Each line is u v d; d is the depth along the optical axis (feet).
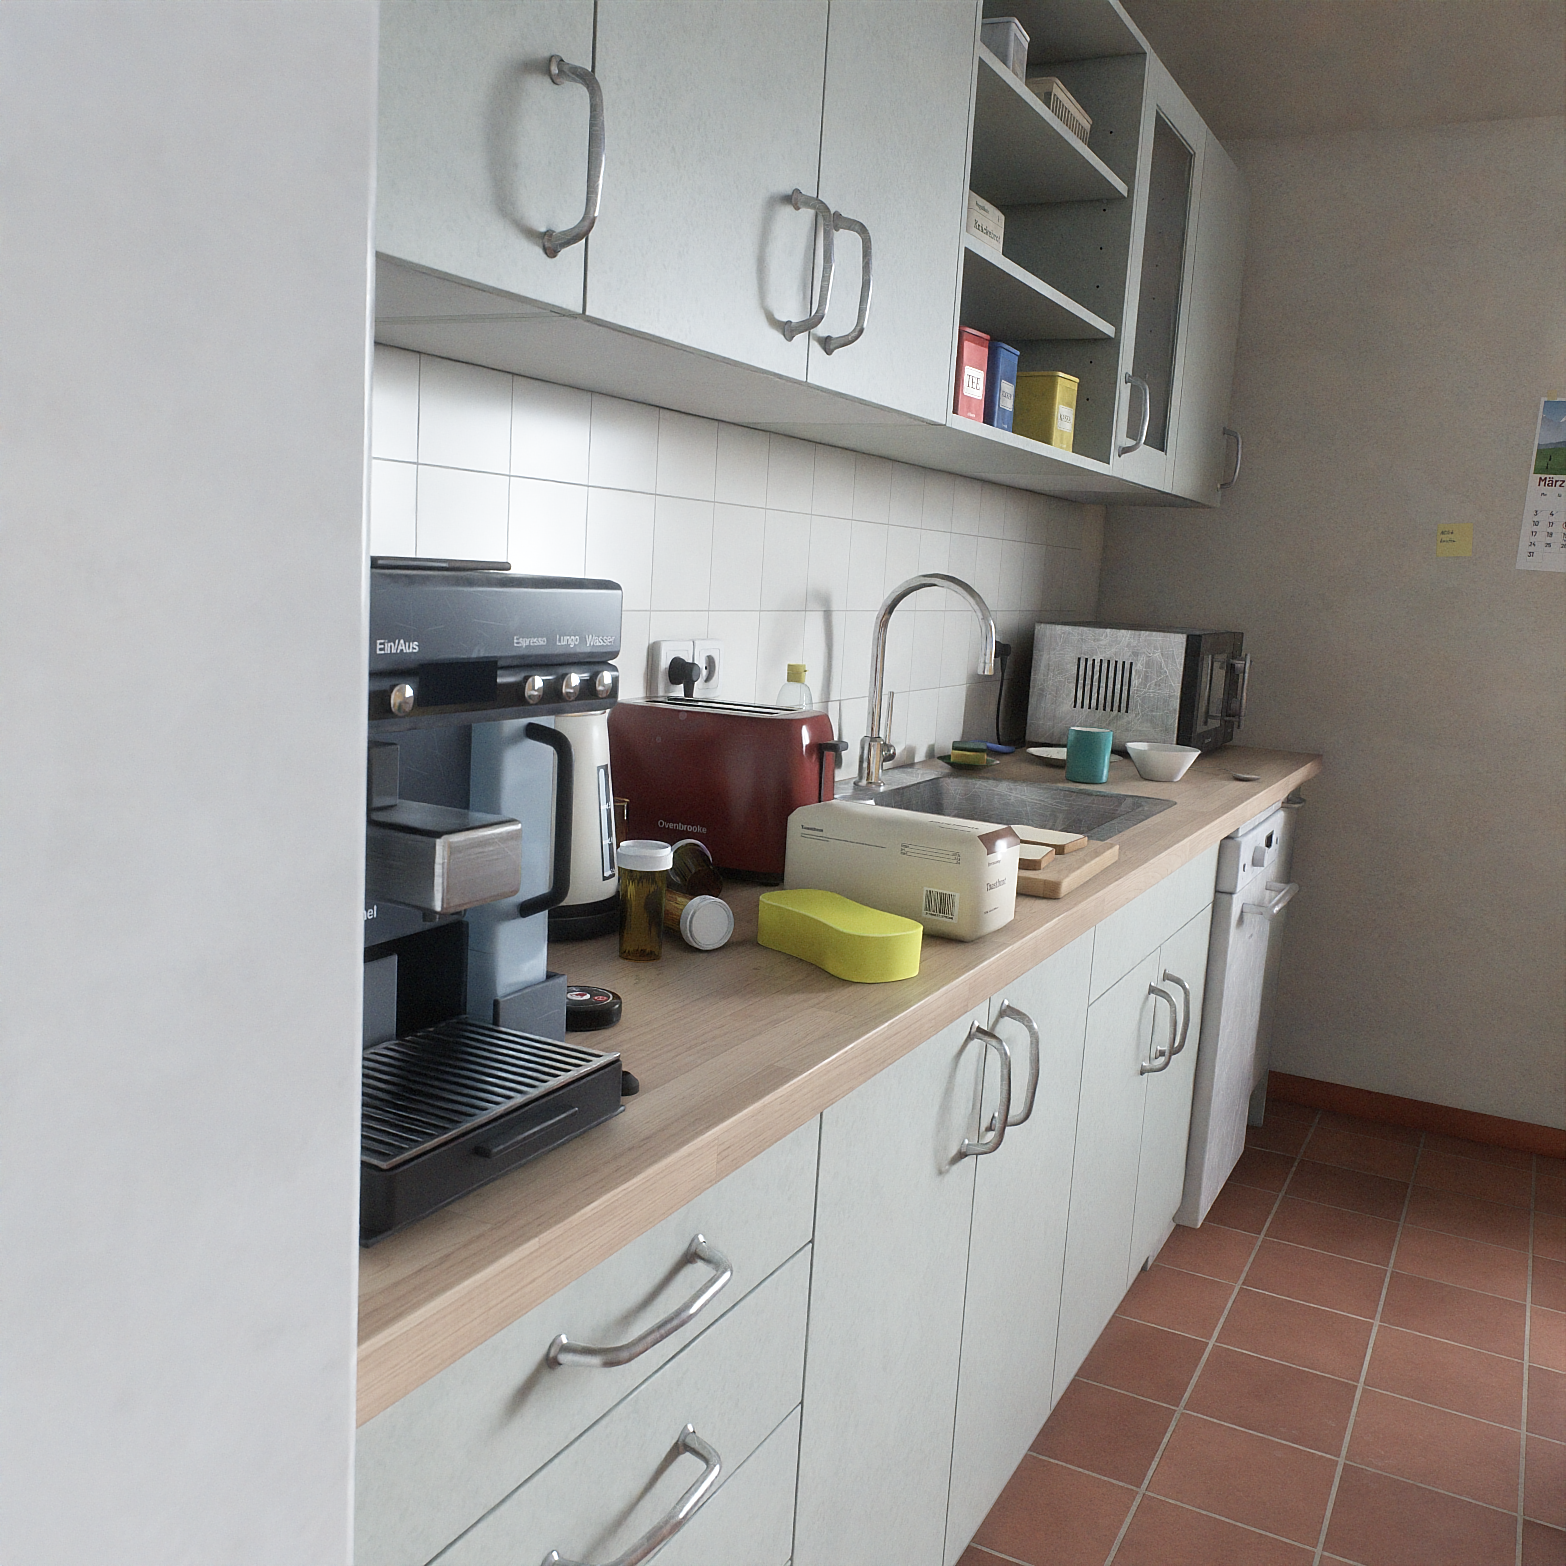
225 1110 1.749
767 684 7.319
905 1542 4.946
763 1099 3.269
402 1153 2.456
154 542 1.564
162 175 1.519
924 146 5.670
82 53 1.424
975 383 6.951
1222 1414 7.494
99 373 1.482
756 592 7.104
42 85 1.392
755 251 4.638
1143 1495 6.787
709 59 4.275
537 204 3.669
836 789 7.838
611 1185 2.773
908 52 5.444
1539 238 10.713
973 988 4.464
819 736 5.523
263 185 1.634
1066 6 7.533
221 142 1.578
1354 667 11.608
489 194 3.508
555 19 3.644
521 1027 3.289
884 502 8.301
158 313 1.535
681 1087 3.308
